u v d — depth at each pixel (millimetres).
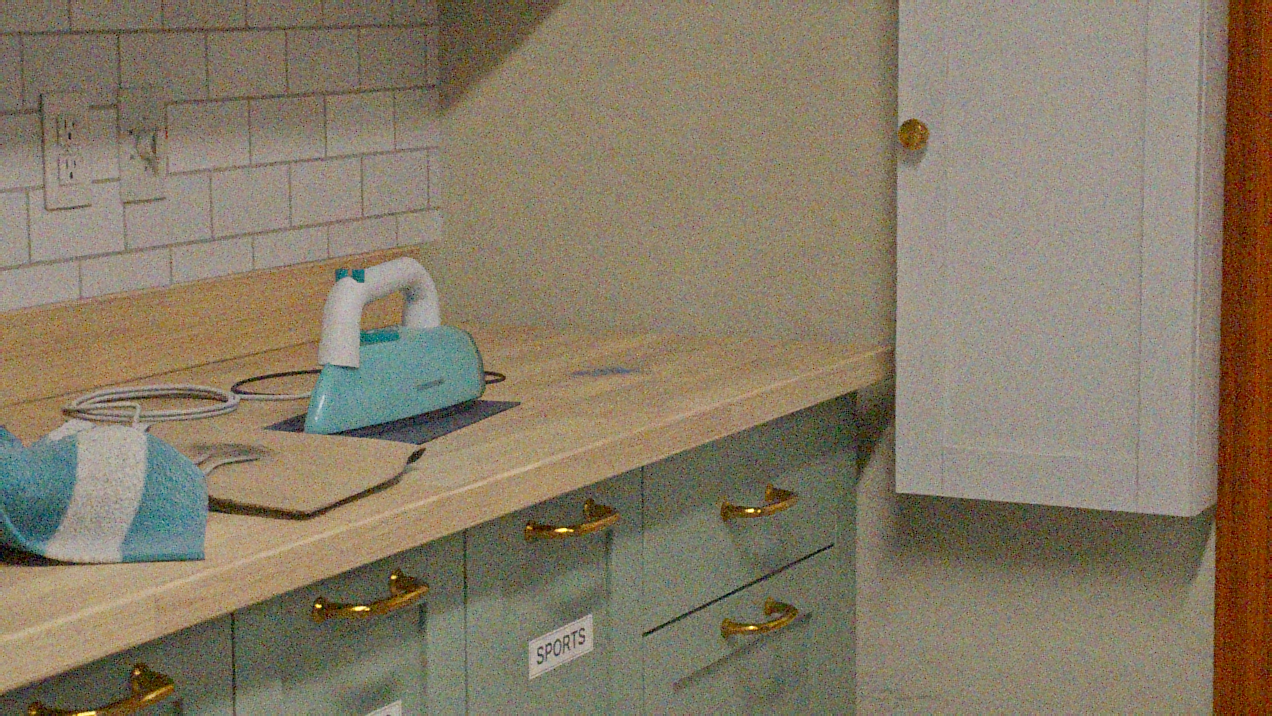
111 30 2756
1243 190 2887
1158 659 3009
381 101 3217
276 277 3007
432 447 2364
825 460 2972
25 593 1804
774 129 3138
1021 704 3087
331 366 2389
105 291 2768
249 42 2971
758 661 2856
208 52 2904
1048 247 2889
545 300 3301
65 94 2688
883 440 3124
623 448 2426
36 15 2652
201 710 1947
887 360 2999
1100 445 2889
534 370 2840
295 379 2786
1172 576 2990
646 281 3236
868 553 3149
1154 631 3007
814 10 3098
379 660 2175
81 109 2712
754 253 3168
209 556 1915
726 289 3190
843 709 3057
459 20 3308
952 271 2940
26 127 2647
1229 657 2958
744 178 3162
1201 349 2851
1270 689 2946
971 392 2947
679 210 3205
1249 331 2901
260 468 2183
